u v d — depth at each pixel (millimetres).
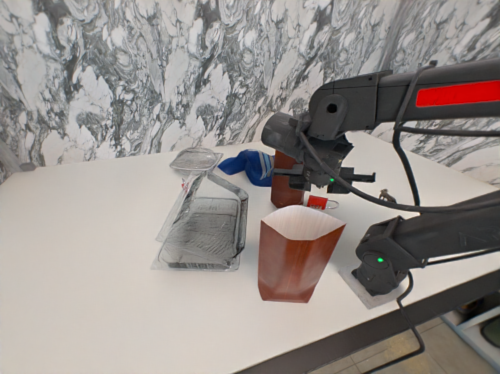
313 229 295
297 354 311
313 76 861
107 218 547
